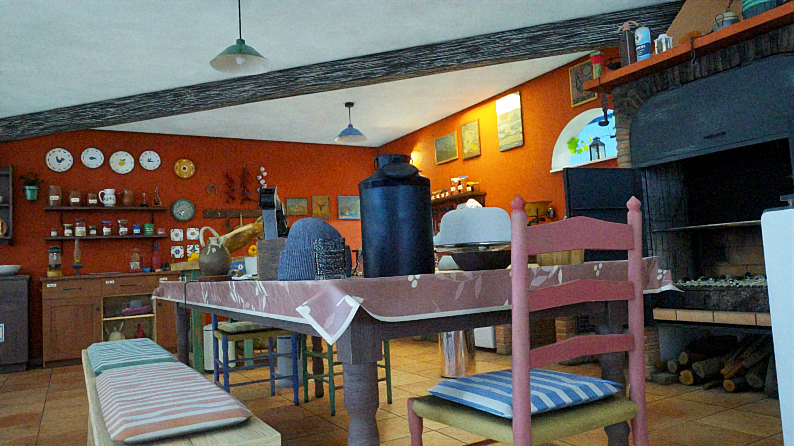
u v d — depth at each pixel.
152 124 5.969
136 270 5.768
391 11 3.627
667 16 3.718
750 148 3.394
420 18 3.754
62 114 5.226
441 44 4.170
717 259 3.574
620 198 3.390
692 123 3.126
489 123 5.683
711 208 3.604
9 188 5.593
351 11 3.596
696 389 3.156
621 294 1.245
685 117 3.162
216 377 3.423
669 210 3.619
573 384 1.291
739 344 3.266
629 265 1.275
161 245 6.253
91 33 3.705
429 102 5.724
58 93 4.835
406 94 5.412
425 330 1.274
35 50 3.924
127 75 4.501
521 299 1.092
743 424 2.491
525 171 5.242
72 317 5.403
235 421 1.211
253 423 1.253
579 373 3.756
